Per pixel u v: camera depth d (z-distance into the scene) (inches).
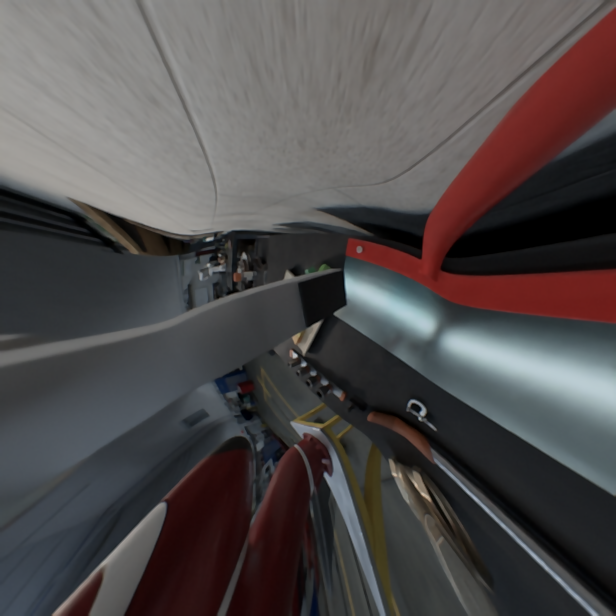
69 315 124.76
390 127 3.80
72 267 115.78
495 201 3.63
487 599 5.85
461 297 4.23
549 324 3.65
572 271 3.74
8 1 5.17
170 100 4.83
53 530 211.51
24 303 117.48
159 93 4.85
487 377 4.36
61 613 8.47
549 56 3.65
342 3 2.99
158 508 9.78
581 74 3.22
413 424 6.92
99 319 130.61
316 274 2.70
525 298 3.64
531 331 3.77
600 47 3.19
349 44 3.15
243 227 46.59
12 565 201.28
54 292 118.29
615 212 9.16
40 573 213.37
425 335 6.13
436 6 3.02
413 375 7.11
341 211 15.94
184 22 3.67
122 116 6.24
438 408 5.84
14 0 5.08
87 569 235.32
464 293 4.15
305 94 3.55
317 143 4.21
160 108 5.18
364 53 3.18
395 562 56.64
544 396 4.00
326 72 3.33
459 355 4.63
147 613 9.09
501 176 3.47
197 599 9.48
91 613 8.35
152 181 9.90
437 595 46.36
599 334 3.50
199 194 9.33
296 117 3.84
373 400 9.93
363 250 8.44
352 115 3.65
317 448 15.84
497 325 3.96
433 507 6.45
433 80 3.43
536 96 3.42
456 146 4.34
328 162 4.86
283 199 13.29
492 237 10.04
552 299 3.52
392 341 8.08
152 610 9.19
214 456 11.41
